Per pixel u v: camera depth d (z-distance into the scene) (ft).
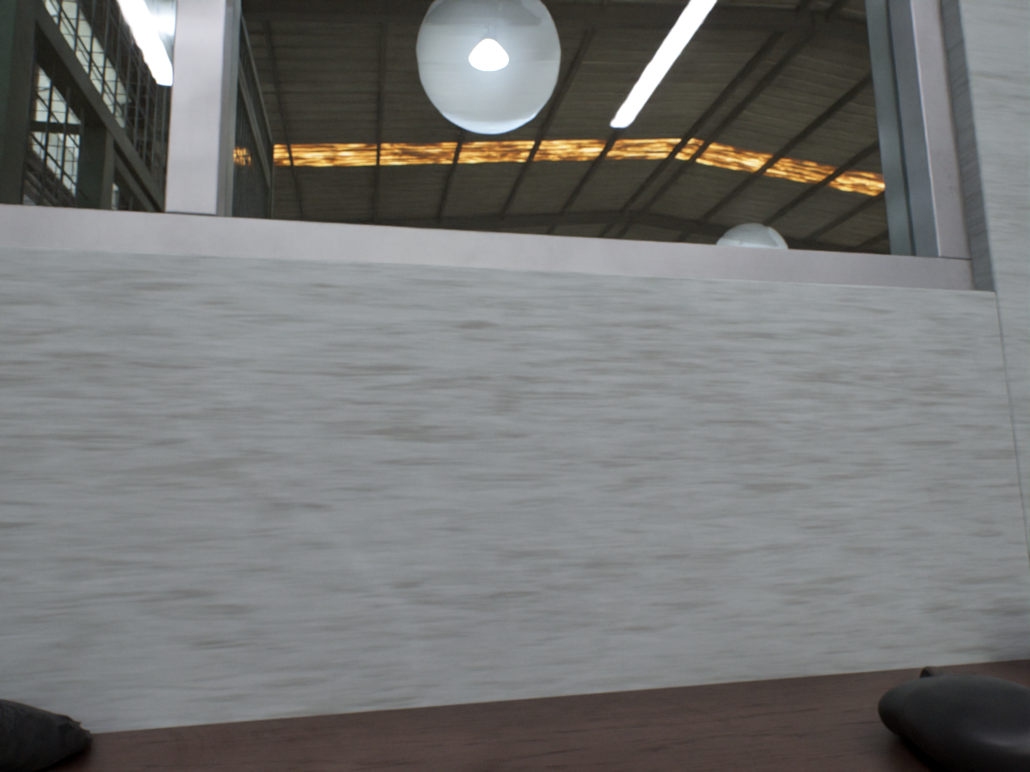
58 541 1.497
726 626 1.774
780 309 1.940
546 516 1.721
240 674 1.531
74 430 1.535
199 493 1.568
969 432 2.007
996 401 2.042
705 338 1.880
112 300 1.590
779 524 1.845
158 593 1.521
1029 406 2.063
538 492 1.726
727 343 1.892
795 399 1.909
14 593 1.466
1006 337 2.083
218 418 1.599
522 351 1.770
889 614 1.871
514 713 1.517
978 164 2.167
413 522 1.654
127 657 1.491
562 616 1.693
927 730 1.127
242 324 1.640
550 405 1.765
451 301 1.752
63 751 1.232
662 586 1.755
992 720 1.068
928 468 1.962
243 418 1.610
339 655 1.578
